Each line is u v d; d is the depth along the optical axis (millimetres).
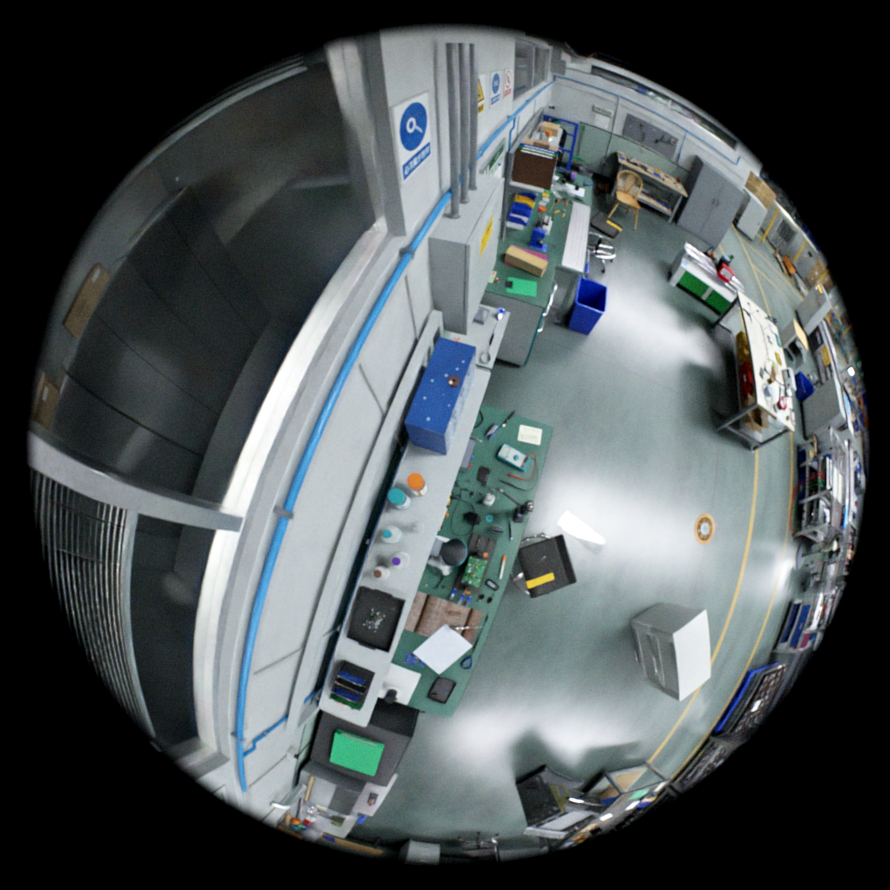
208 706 544
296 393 793
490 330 2156
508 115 1371
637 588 2624
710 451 2941
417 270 1182
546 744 2207
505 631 2582
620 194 3517
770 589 2417
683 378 3169
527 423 2257
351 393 1020
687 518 2770
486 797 1973
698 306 3466
